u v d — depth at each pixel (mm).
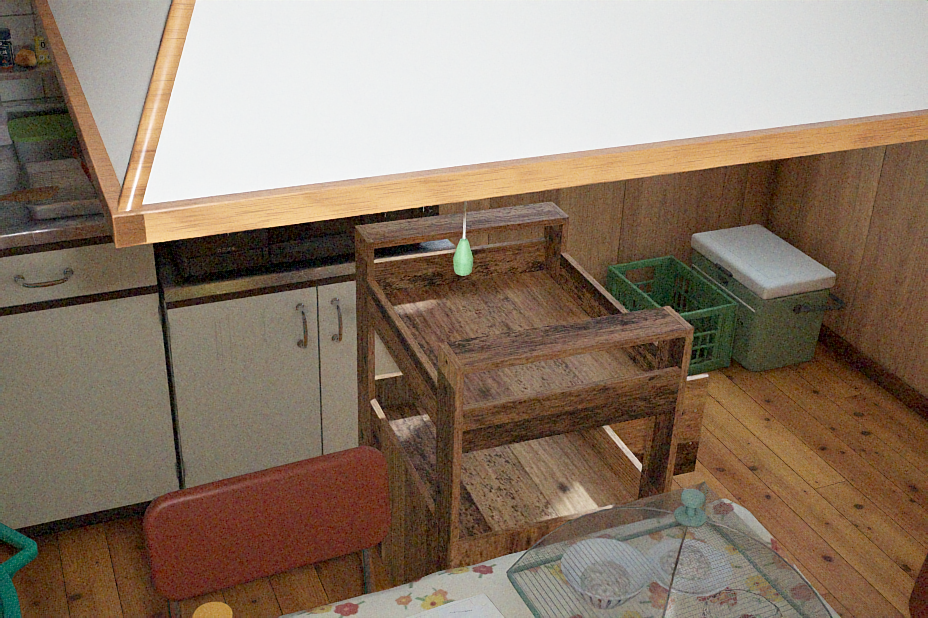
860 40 613
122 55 555
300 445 2780
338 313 2609
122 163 503
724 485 2939
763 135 583
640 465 2276
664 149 562
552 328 1995
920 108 628
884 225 3283
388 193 513
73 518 2692
